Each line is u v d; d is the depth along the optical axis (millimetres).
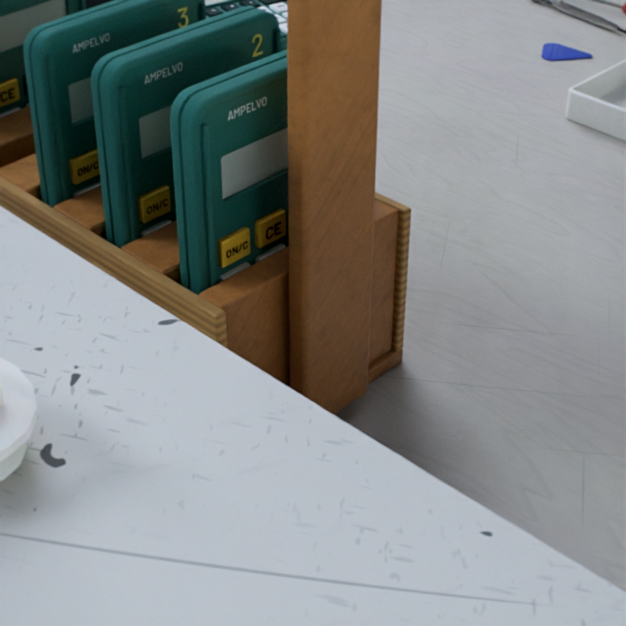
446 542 165
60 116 354
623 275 444
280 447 183
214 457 181
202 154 303
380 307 376
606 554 322
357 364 361
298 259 321
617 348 404
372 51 303
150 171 343
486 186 503
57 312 214
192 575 160
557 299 430
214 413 190
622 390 384
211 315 315
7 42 413
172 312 329
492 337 410
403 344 406
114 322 211
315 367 344
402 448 361
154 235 348
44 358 202
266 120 317
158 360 202
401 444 362
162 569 161
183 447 183
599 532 329
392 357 391
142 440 184
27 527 167
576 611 154
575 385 387
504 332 412
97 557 162
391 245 366
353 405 378
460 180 507
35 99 352
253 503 172
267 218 334
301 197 309
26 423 173
